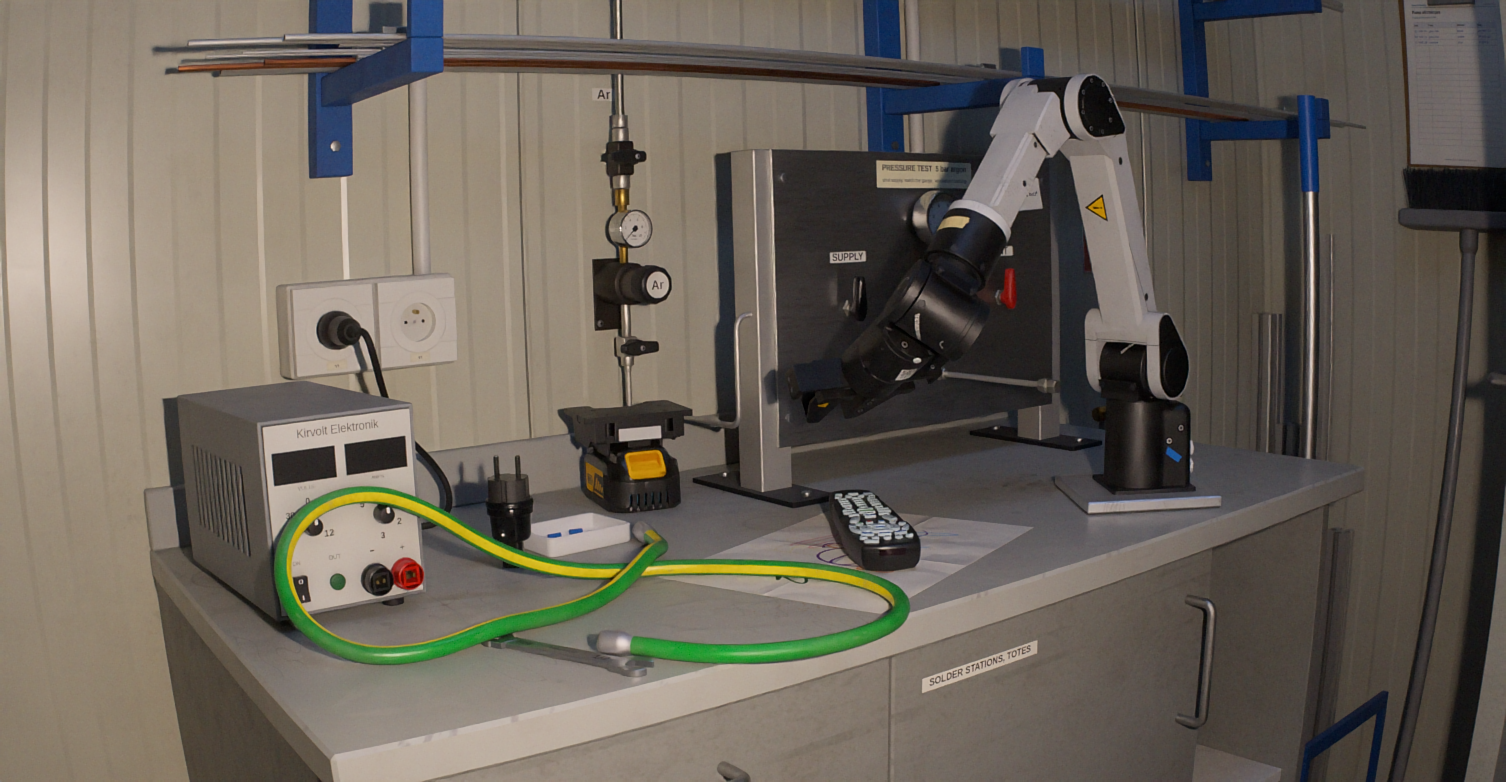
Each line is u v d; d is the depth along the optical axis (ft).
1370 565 6.993
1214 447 5.071
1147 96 5.410
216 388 3.916
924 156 4.750
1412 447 6.700
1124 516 3.969
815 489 4.472
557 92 4.555
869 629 2.852
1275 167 7.291
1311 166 5.192
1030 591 3.340
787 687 2.881
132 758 3.798
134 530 3.777
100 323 3.655
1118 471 4.154
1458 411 6.091
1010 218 3.574
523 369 4.588
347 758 2.257
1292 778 4.807
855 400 4.064
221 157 3.845
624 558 3.689
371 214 4.186
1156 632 3.895
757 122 5.091
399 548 3.166
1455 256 6.335
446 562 3.666
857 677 3.131
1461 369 6.083
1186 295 6.941
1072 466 4.809
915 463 4.986
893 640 3.054
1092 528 3.837
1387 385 6.811
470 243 4.417
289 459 2.951
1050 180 5.205
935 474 4.760
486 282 4.468
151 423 3.789
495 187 4.451
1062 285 6.274
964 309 3.422
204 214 3.833
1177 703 4.027
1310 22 6.911
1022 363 5.171
